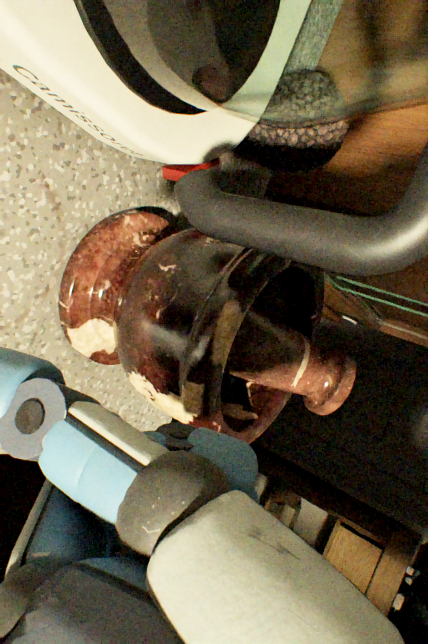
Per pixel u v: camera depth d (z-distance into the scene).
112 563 0.069
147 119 0.195
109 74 0.174
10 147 0.195
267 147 0.294
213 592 0.058
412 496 1.957
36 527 0.078
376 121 0.402
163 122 0.202
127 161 0.246
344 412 2.172
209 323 0.181
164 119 0.202
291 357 0.224
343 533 1.821
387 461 2.042
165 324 0.196
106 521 0.074
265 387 0.257
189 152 0.221
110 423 0.079
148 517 0.068
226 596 0.057
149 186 0.264
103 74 0.172
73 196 0.227
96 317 0.249
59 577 0.066
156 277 0.204
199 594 0.058
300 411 2.265
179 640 0.057
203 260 0.201
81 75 0.165
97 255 0.238
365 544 1.777
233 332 0.185
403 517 1.964
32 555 0.073
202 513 0.066
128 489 0.072
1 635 0.064
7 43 0.150
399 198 0.381
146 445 0.077
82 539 0.078
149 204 0.269
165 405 0.213
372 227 0.135
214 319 0.181
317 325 0.258
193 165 0.244
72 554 0.074
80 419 0.080
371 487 2.051
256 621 0.055
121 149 0.223
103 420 0.080
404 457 2.013
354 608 0.058
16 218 0.207
